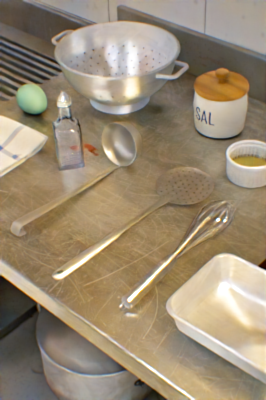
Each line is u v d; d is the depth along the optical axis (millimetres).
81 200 1232
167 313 1016
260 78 1450
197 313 1013
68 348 1582
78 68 1515
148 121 1431
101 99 1396
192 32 1526
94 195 1242
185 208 1205
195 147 1351
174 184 1254
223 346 904
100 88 1363
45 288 1064
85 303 1037
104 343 997
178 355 955
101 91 1369
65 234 1161
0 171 1295
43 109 1437
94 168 1306
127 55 1555
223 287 1050
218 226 1165
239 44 1474
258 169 1216
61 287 1064
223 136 1366
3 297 1983
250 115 1437
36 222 1188
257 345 964
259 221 1172
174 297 976
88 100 1505
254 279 1024
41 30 1908
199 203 1215
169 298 973
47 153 1350
